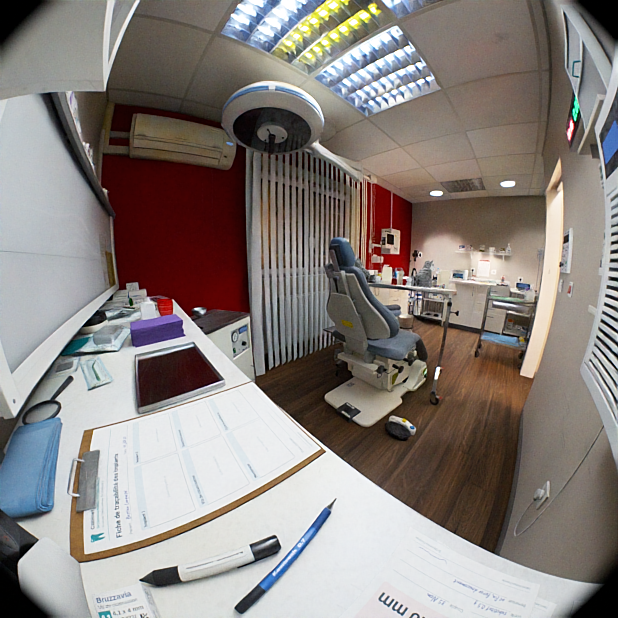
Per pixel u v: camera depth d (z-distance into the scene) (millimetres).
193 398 358
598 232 451
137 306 1127
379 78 1038
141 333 567
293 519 168
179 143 1227
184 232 1562
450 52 691
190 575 96
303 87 1171
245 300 2040
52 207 290
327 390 1885
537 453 650
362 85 1135
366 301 1242
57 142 252
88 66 72
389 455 1158
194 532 142
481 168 2088
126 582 73
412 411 1546
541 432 711
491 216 3069
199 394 368
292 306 2518
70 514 107
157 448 234
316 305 2525
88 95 534
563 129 638
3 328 136
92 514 120
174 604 71
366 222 2940
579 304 633
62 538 78
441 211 3736
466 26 479
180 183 1457
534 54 437
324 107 1403
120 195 1192
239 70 964
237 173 1747
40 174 215
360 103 1338
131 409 305
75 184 421
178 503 167
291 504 185
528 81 650
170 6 402
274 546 133
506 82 748
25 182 171
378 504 180
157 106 1143
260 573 114
